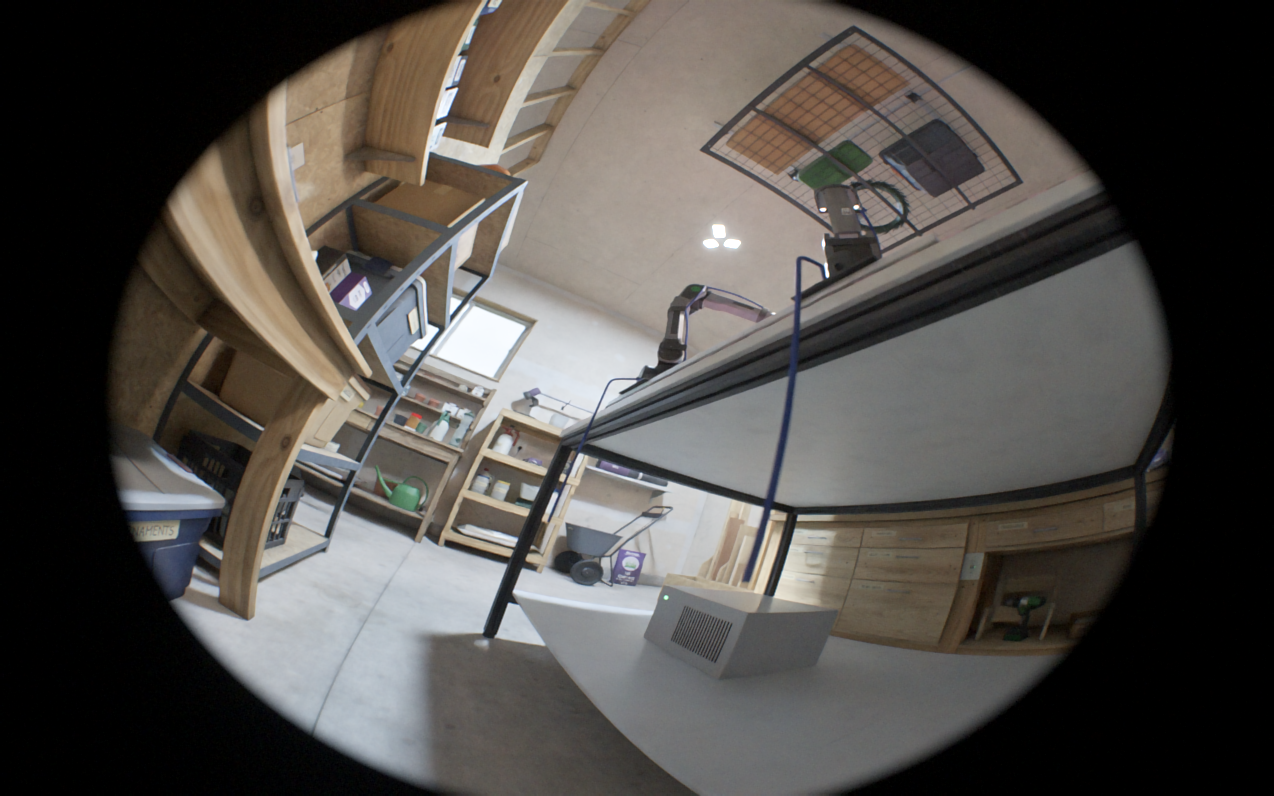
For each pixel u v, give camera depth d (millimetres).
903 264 283
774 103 1009
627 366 3837
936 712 210
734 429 788
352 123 461
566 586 2169
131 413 228
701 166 1986
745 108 1078
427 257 835
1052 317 221
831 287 396
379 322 960
